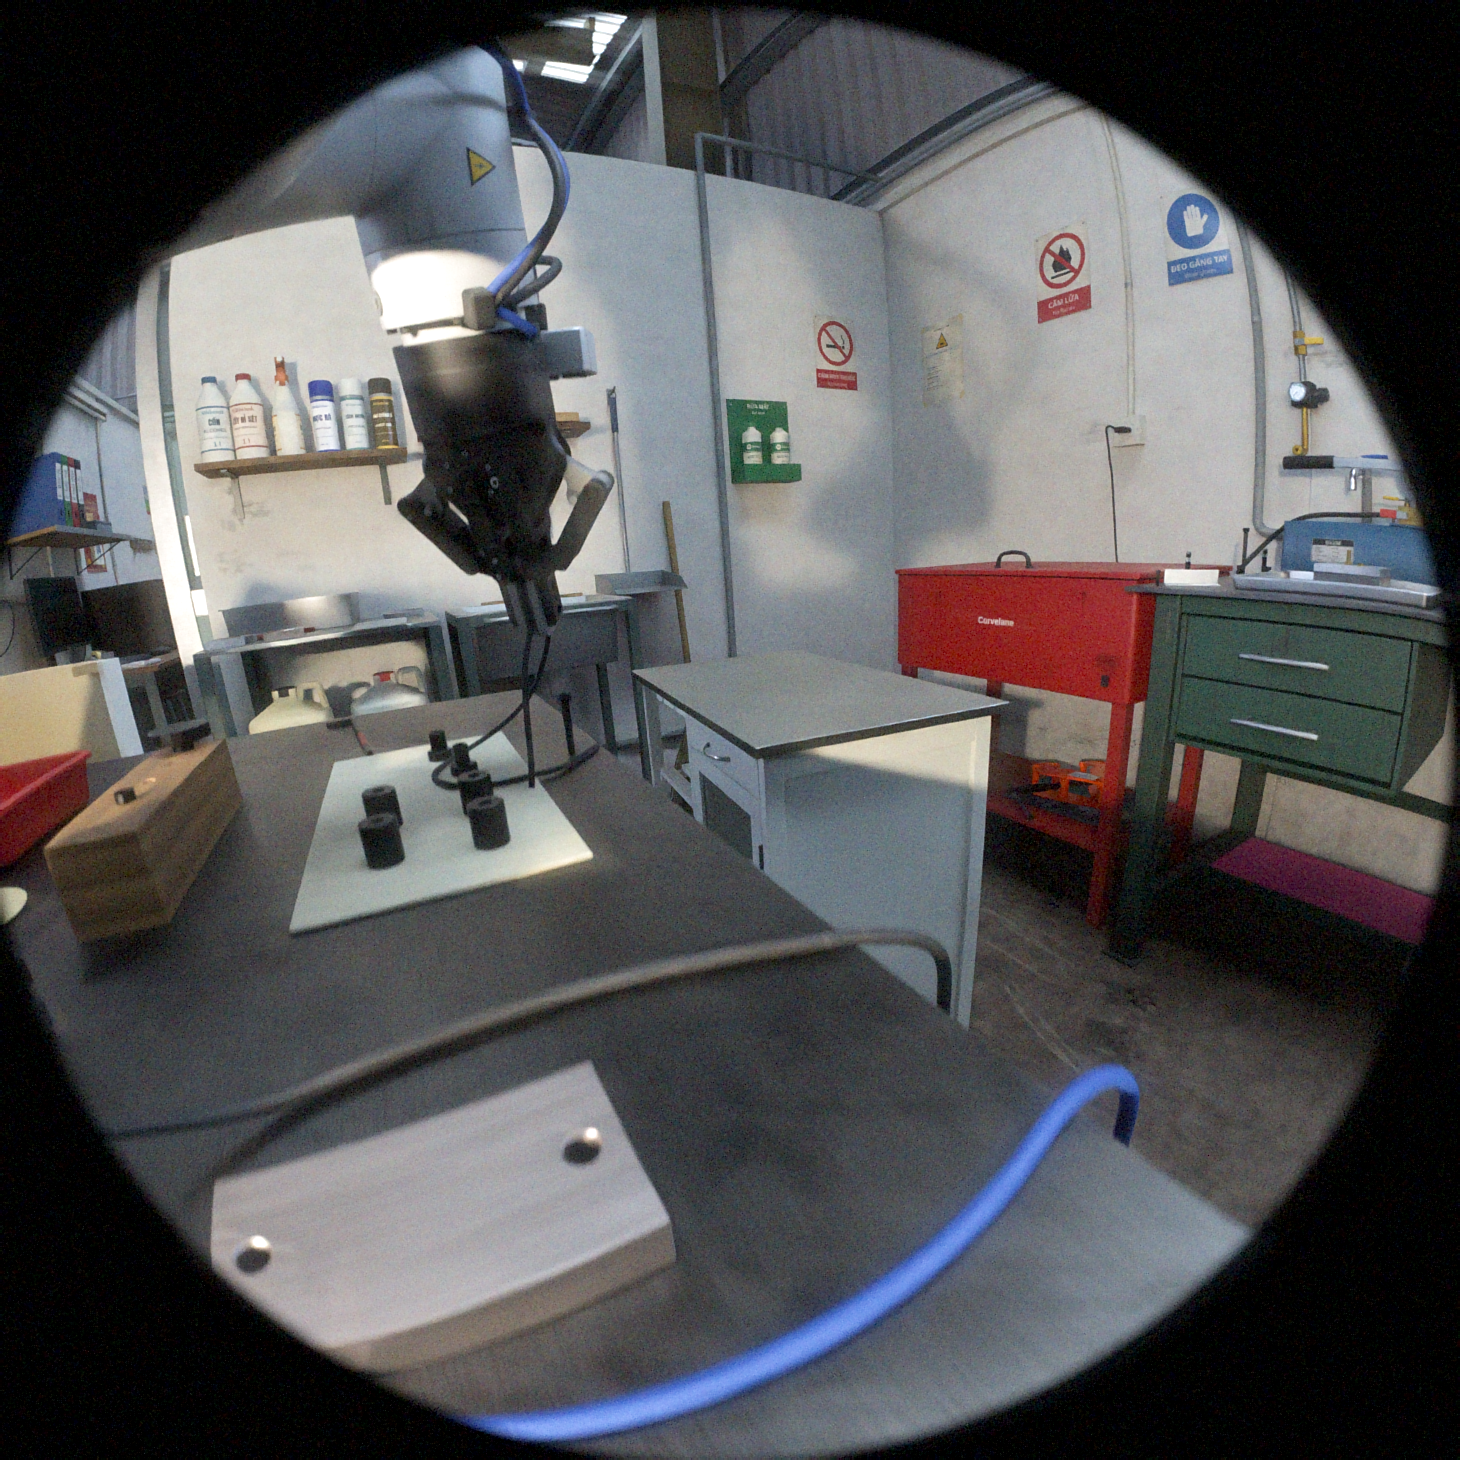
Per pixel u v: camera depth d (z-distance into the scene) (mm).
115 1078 162
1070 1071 1106
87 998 199
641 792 378
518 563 385
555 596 395
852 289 2364
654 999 199
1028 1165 126
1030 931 1543
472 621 1590
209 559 1656
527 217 1811
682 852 298
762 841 856
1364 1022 1052
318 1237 108
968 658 1725
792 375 2336
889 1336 100
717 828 1168
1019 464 2098
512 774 418
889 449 2605
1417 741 900
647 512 2208
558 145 5026
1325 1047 1028
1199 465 1583
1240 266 1319
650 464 2175
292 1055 178
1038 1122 137
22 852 324
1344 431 1230
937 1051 169
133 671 2213
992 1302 103
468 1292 100
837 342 2384
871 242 2353
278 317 1587
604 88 4031
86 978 212
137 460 3692
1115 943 1407
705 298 2123
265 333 1583
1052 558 2065
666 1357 99
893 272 2379
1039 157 1709
